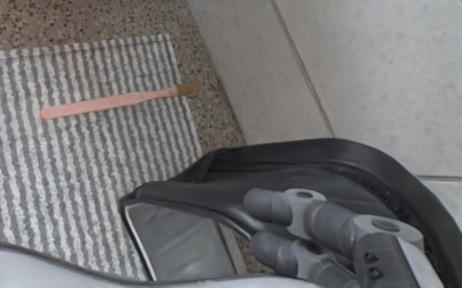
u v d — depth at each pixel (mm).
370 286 65
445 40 202
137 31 339
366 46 238
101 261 260
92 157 279
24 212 245
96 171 277
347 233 88
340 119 269
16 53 273
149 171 299
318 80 275
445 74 207
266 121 335
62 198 259
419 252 74
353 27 241
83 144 278
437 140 220
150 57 333
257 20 309
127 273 266
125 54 321
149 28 347
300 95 293
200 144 337
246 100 350
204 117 349
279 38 295
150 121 313
